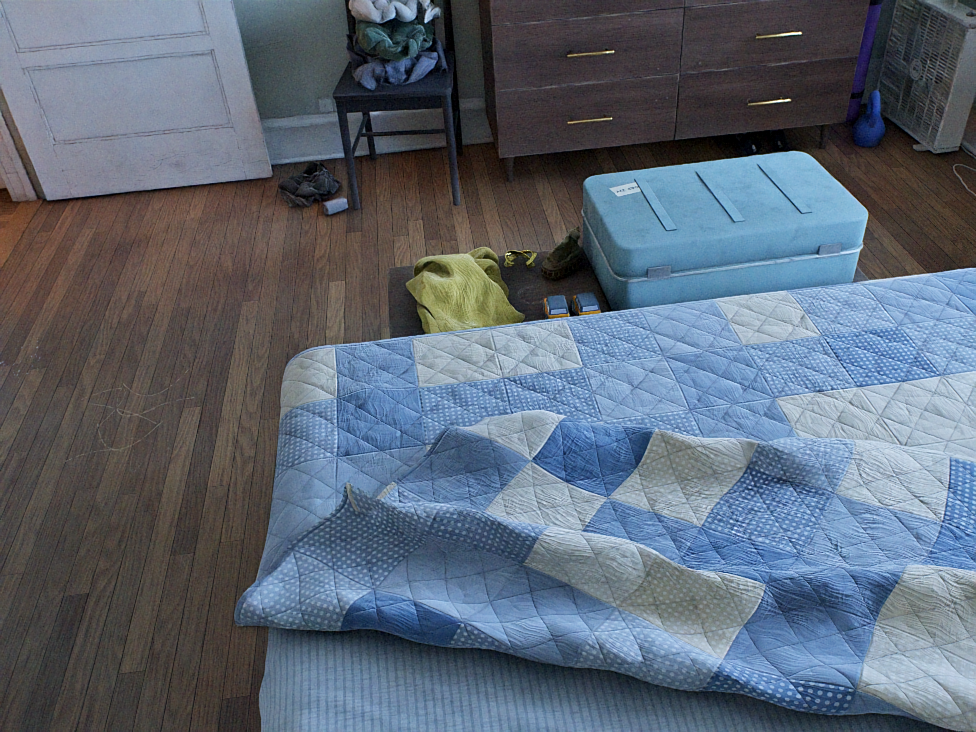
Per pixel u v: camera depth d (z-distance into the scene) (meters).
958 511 1.296
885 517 1.294
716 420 1.488
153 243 3.265
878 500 1.320
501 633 1.137
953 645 1.122
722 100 3.323
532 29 3.076
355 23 3.352
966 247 2.927
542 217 3.250
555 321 1.739
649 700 1.106
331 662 1.174
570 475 1.389
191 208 3.468
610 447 1.398
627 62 3.189
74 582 2.030
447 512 1.266
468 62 3.588
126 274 3.100
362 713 1.112
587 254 2.114
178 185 3.596
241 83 3.371
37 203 3.573
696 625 1.166
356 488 1.321
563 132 3.328
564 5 3.038
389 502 1.291
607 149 3.672
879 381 1.542
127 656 1.865
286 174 3.660
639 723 1.083
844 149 3.547
